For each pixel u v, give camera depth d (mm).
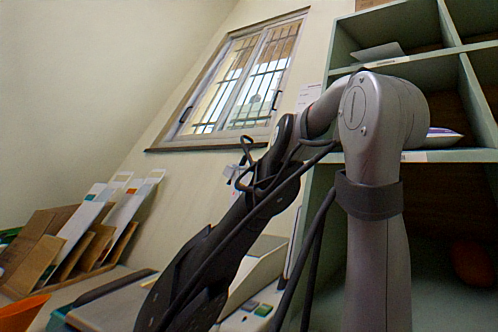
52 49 996
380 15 593
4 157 826
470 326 227
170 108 1276
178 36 1518
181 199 799
